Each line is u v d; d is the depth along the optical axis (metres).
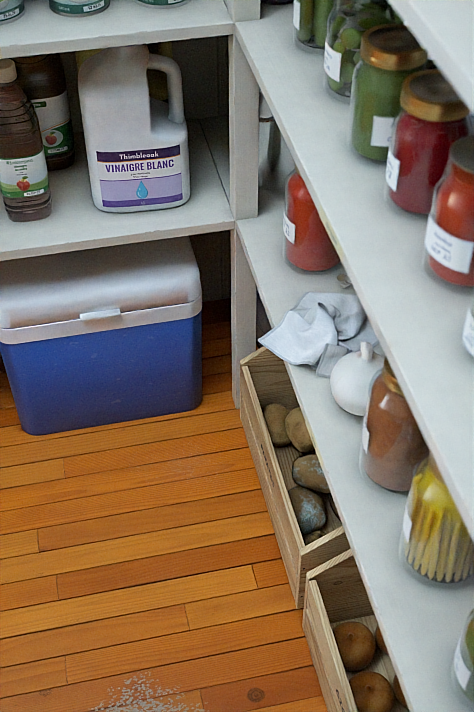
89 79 1.454
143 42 1.339
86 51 1.549
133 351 1.754
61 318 1.661
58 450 1.836
